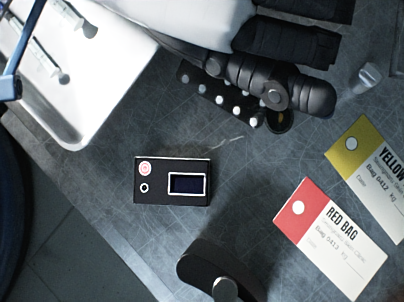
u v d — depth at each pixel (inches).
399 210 27.21
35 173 61.32
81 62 28.26
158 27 18.51
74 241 60.96
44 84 28.36
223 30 17.61
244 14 17.55
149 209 28.00
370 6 27.50
